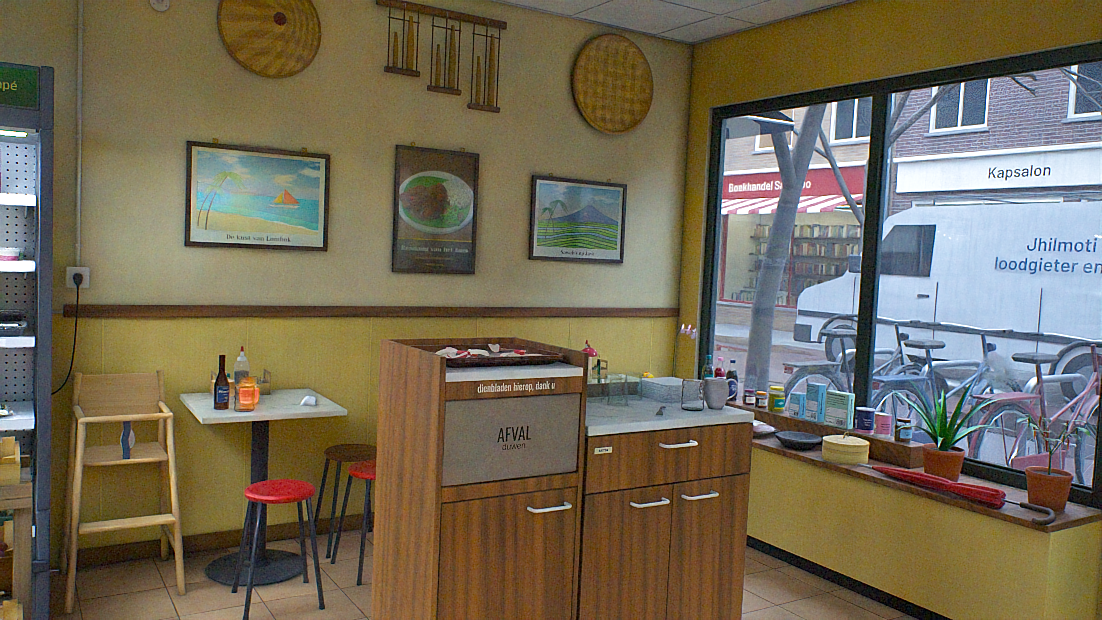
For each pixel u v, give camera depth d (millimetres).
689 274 5298
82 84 3592
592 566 2669
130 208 3722
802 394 4433
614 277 5110
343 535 4275
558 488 2590
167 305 3812
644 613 2795
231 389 3838
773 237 7515
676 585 2859
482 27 4536
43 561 2921
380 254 4334
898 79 4088
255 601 3448
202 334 3913
